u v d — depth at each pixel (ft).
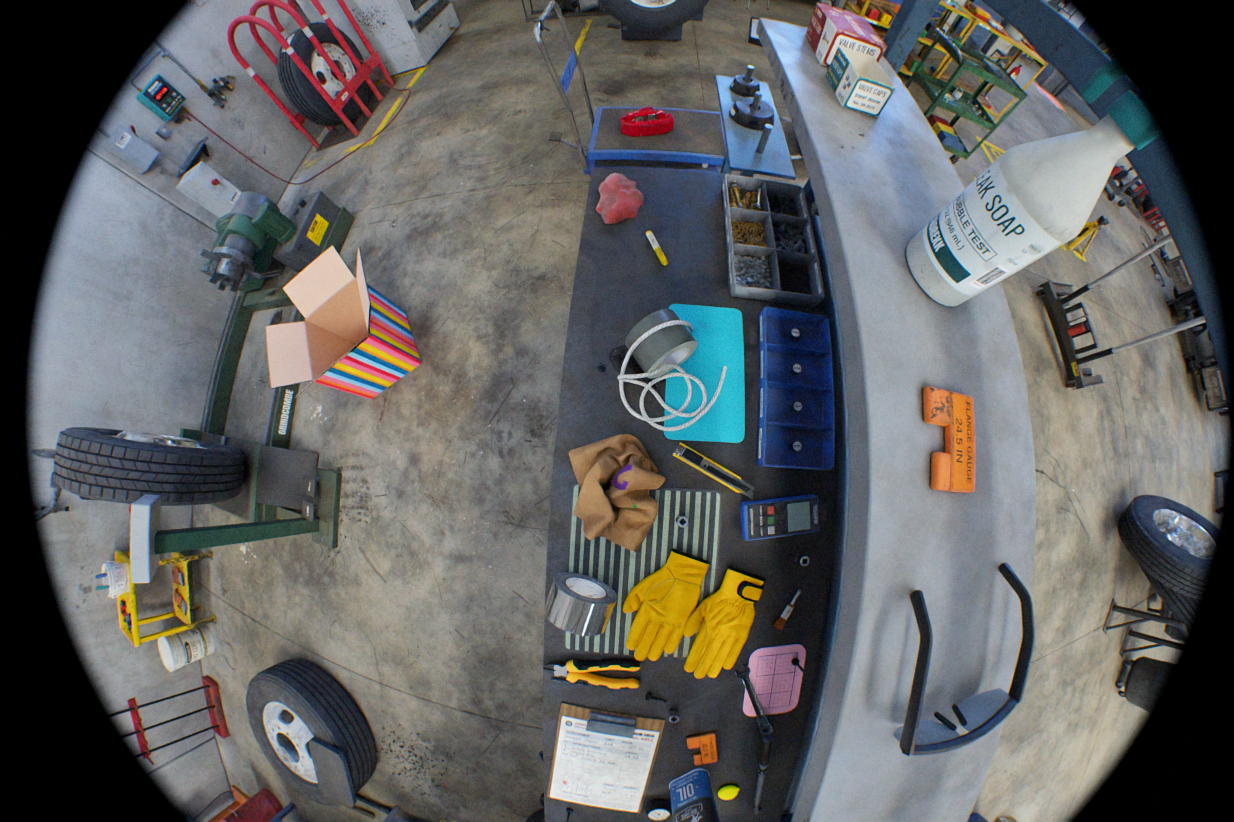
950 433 0.701
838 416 2.143
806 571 1.936
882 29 5.879
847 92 0.912
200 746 3.037
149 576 1.560
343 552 4.695
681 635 1.832
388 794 3.682
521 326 5.333
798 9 8.017
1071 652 3.564
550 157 6.084
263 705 3.245
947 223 0.630
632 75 6.700
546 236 5.659
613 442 2.011
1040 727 3.240
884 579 0.668
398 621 4.470
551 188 5.894
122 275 2.774
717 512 2.023
